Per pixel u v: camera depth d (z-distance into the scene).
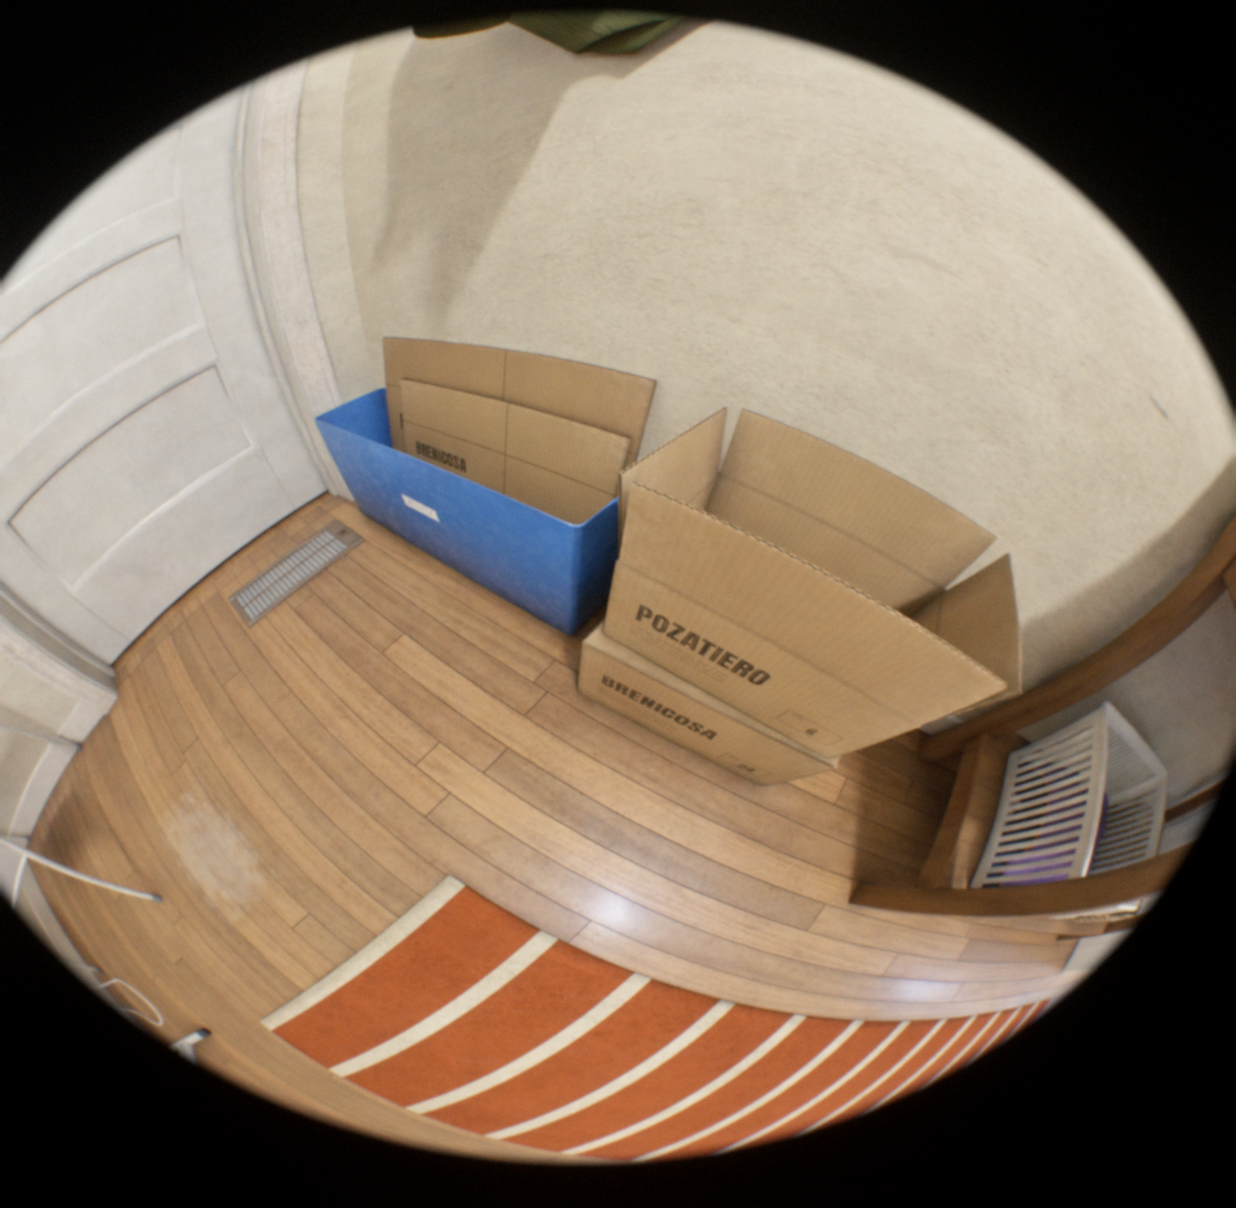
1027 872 0.193
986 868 0.230
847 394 0.312
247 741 0.505
